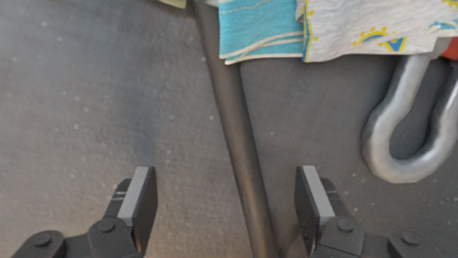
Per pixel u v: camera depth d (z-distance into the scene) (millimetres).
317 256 103
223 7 134
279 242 206
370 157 191
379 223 220
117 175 172
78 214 173
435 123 197
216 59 154
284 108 183
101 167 169
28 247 115
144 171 156
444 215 231
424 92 201
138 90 163
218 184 186
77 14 149
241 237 199
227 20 136
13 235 168
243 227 197
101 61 156
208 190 186
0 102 151
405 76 178
